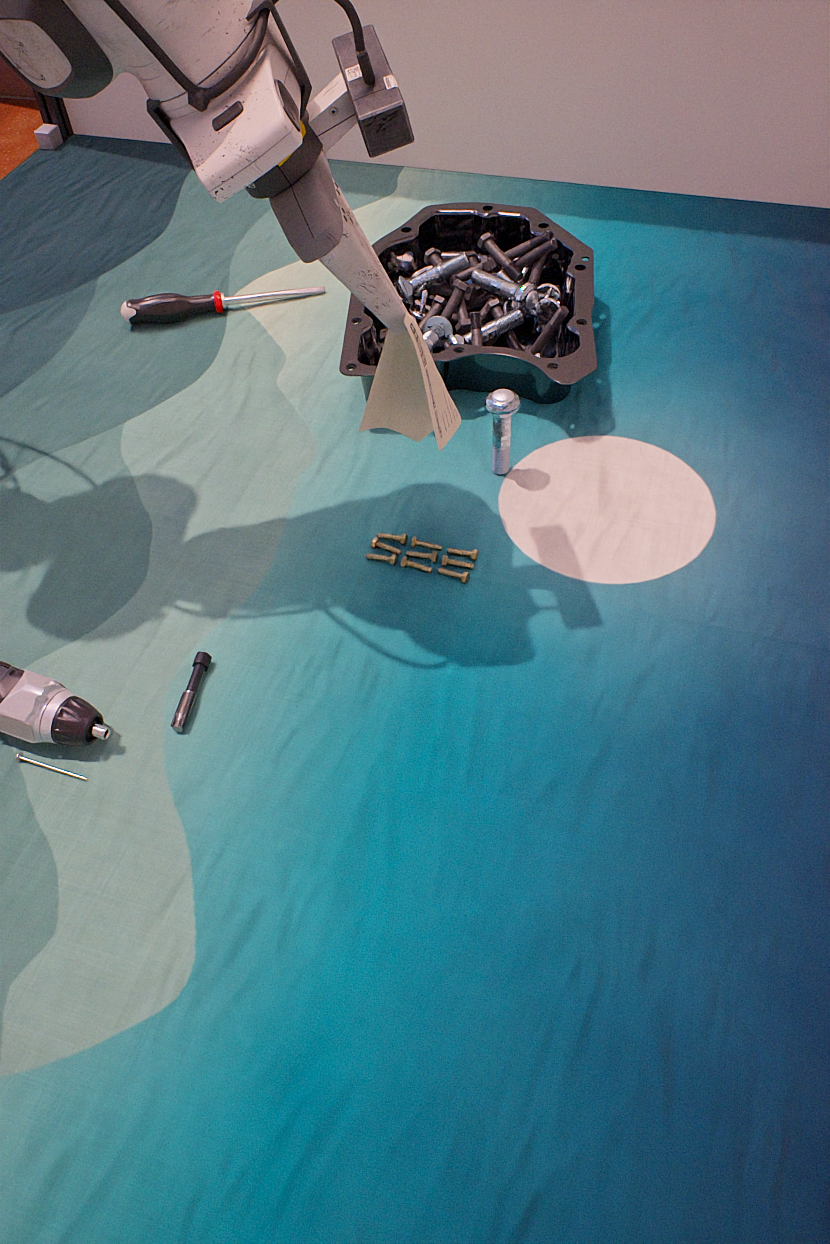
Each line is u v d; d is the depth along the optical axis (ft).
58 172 4.657
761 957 2.049
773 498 2.954
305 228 1.974
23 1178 1.844
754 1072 1.903
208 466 3.181
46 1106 1.925
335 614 2.734
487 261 3.632
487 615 2.704
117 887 2.224
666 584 2.747
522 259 3.598
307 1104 1.904
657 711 2.467
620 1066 1.922
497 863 2.217
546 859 2.218
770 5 3.591
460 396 3.360
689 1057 1.927
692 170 4.129
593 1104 1.880
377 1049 1.965
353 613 2.733
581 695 2.511
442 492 3.044
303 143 1.967
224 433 3.290
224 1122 1.891
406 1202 1.787
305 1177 1.822
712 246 3.925
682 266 3.838
